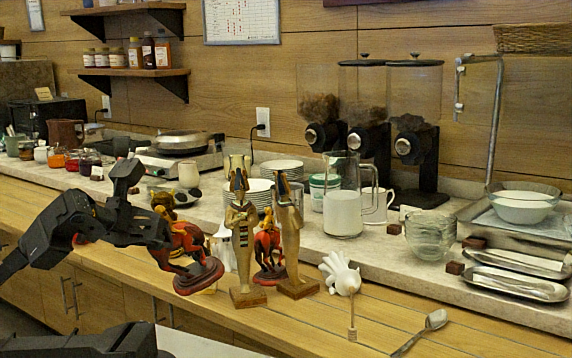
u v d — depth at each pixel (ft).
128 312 6.885
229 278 4.452
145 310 6.617
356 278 4.065
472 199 5.826
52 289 8.164
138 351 2.826
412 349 3.377
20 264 2.792
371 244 4.645
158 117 9.053
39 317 8.692
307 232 4.973
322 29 6.641
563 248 4.108
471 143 5.763
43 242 2.712
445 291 3.862
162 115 8.974
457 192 5.916
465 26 5.548
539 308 3.494
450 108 5.827
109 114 9.912
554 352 3.309
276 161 7.015
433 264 4.207
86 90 10.272
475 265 4.170
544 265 4.071
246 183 3.952
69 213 2.696
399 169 6.376
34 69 10.404
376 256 4.388
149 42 8.224
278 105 7.342
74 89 10.535
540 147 5.333
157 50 8.076
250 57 7.479
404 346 3.361
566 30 4.131
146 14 8.690
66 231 2.763
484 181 5.761
